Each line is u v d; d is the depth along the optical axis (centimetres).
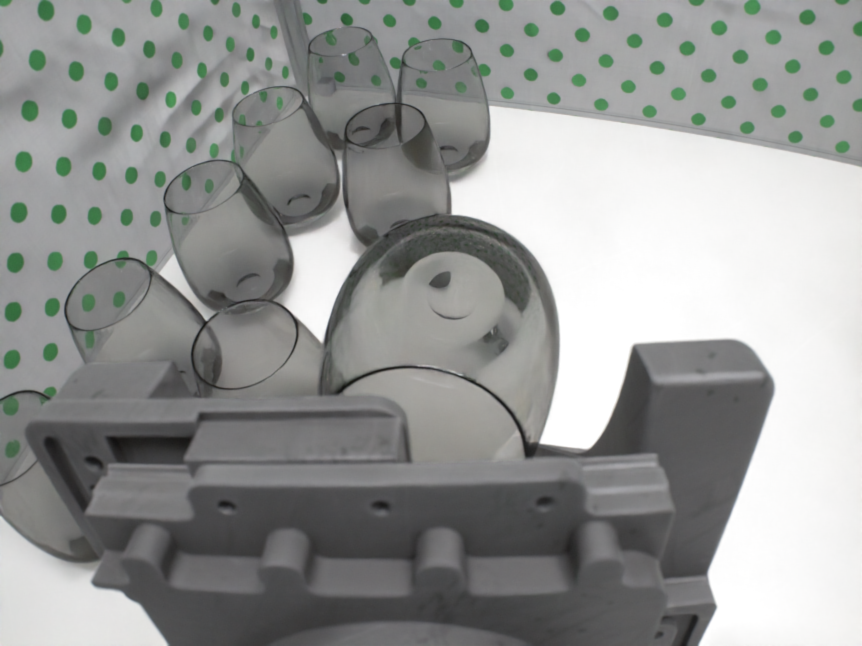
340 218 52.9
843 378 37.5
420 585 7.1
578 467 7.0
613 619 7.5
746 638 28.6
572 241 48.2
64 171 39.1
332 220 52.8
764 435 35.9
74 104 38.4
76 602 33.5
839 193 48.9
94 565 35.0
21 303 37.8
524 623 7.5
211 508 7.3
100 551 10.0
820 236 45.9
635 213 49.5
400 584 7.4
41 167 37.1
